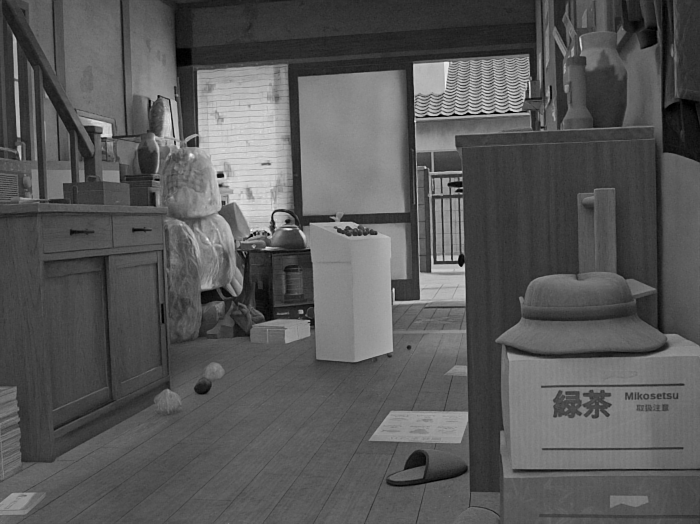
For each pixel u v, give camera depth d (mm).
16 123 4299
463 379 3080
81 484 1937
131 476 1992
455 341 4048
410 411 2589
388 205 6195
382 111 6158
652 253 1702
